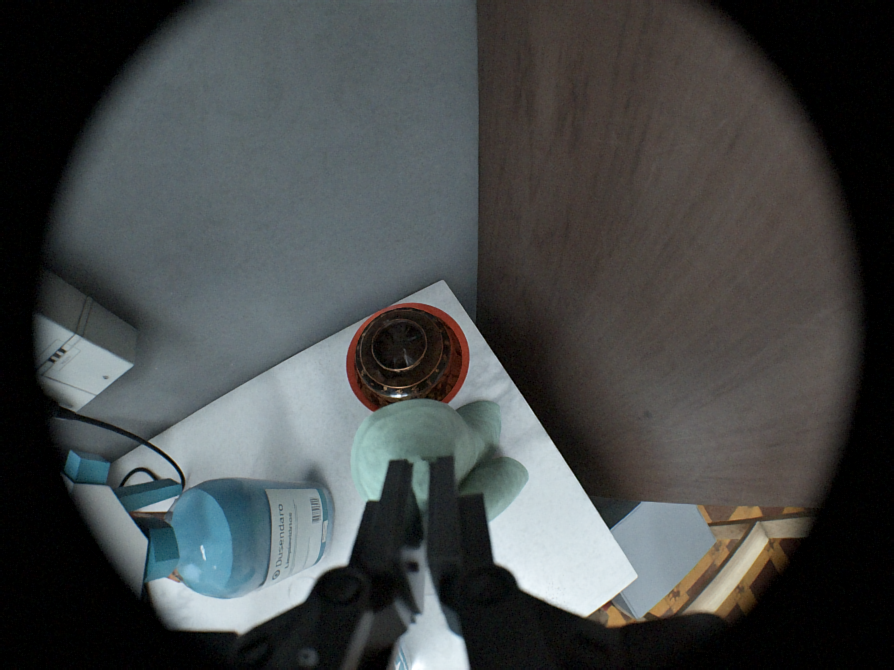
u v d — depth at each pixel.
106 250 0.122
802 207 0.054
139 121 0.089
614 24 0.078
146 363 0.212
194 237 0.170
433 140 0.225
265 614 0.190
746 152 0.065
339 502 0.265
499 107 0.190
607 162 0.137
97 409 0.195
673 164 0.100
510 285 0.342
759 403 0.098
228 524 0.115
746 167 0.068
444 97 0.194
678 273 0.129
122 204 0.113
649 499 0.232
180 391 0.274
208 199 0.157
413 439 0.095
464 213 0.318
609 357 0.224
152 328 0.194
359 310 0.358
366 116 0.179
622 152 0.124
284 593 0.207
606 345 0.222
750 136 0.060
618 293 0.184
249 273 0.229
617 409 0.241
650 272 0.148
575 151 0.154
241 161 0.153
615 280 0.181
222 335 0.260
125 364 0.156
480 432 0.178
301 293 0.285
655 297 0.153
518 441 0.290
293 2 0.090
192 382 0.277
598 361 0.242
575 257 0.210
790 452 0.080
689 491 0.169
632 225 0.145
